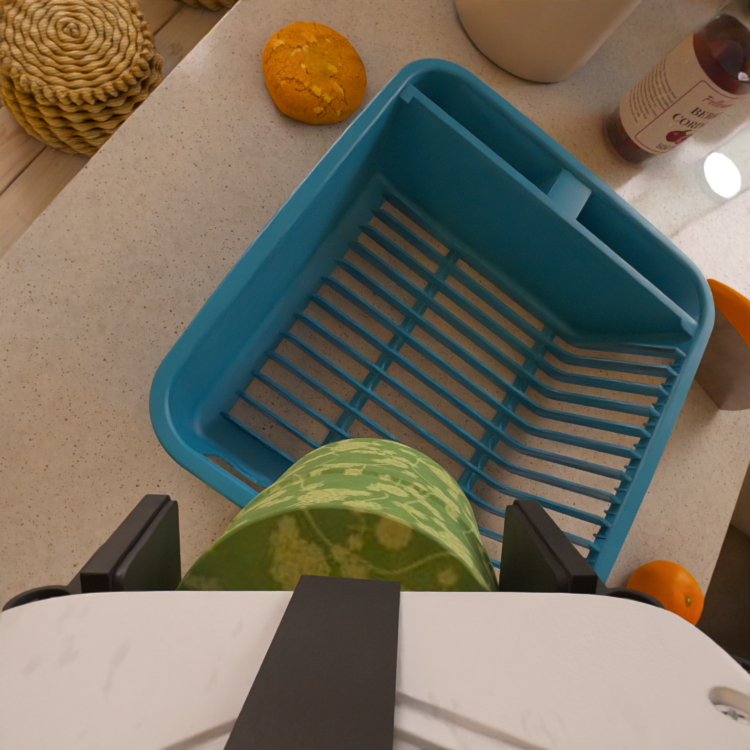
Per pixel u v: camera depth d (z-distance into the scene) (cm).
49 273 41.1
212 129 46.7
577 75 59.8
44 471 38.7
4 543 37.2
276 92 47.5
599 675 6.4
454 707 5.8
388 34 53.6
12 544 37.4
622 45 62.8
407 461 17.6
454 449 48.0
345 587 7.8
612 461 52.4
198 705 5.7
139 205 43.9
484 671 6.4
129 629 6.9
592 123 59.2
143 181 44.3
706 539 54.0
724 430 57.0
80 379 40.4
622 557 50.9
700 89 48.6
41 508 38.3
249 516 12.9
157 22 61.4
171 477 41.1
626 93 56.4
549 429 51.0
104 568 10.5
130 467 40.4
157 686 5.9
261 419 43.7
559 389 52.1
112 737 5.3
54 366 40.1
